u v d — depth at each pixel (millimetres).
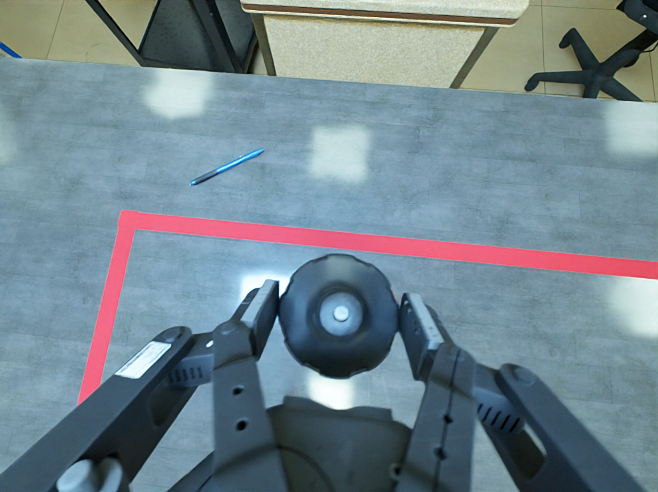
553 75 1255
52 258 399
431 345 91
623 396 347
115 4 1503
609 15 1405
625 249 378
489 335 364
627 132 407
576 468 54
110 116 435
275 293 123
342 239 391
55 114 439
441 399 62
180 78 443
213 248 395
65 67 453
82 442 53
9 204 415
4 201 416
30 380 371
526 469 69
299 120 425
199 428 355
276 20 612
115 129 431
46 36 1480
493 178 401
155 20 1242
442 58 667
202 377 87
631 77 1343
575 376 353
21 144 431
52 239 404
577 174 398
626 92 1223
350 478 51
